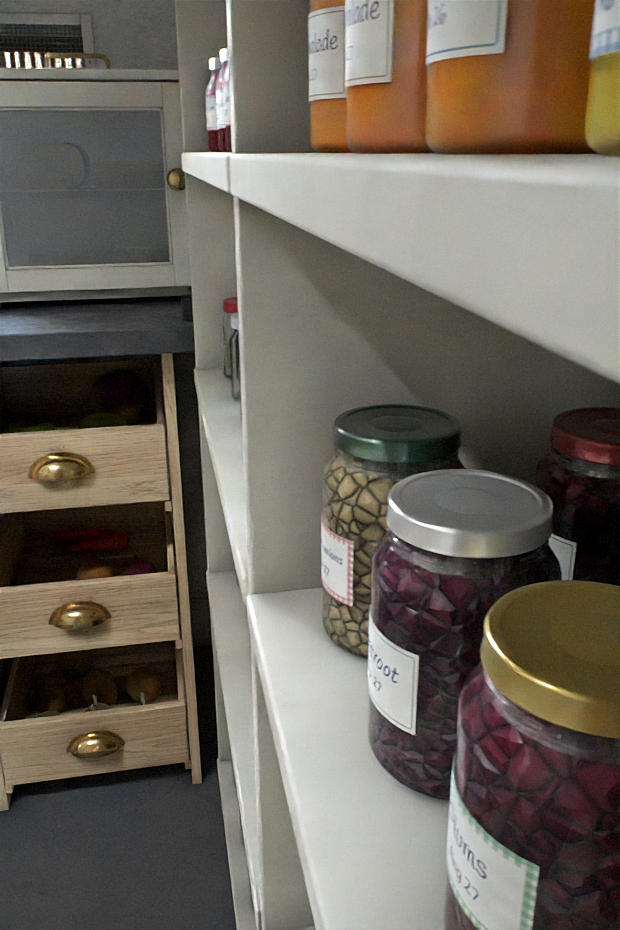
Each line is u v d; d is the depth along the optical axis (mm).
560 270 102
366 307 541
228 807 1370
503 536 358
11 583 1630
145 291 1385
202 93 1087
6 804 1522
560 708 254
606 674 261
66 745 1494
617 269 90
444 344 560
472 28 229
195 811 1522
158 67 1580
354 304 539
